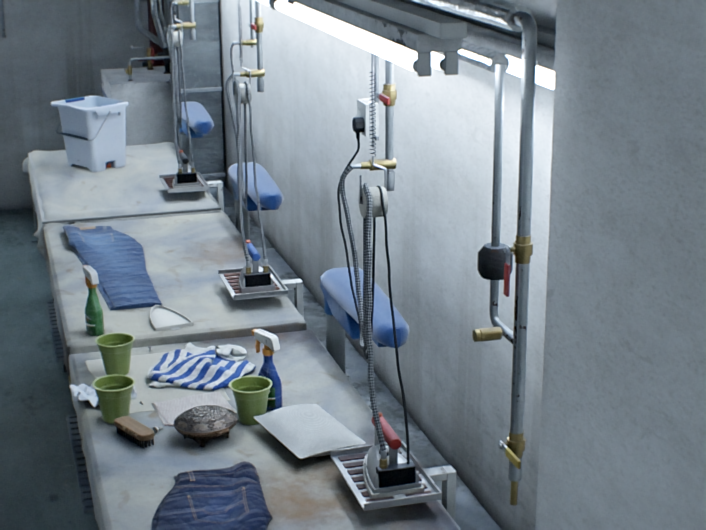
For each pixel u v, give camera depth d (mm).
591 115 2142
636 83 1980
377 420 2998
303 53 5318
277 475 3254
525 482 3393
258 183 5185
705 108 1792
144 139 7604
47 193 6036
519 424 2587
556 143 2288
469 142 3558
